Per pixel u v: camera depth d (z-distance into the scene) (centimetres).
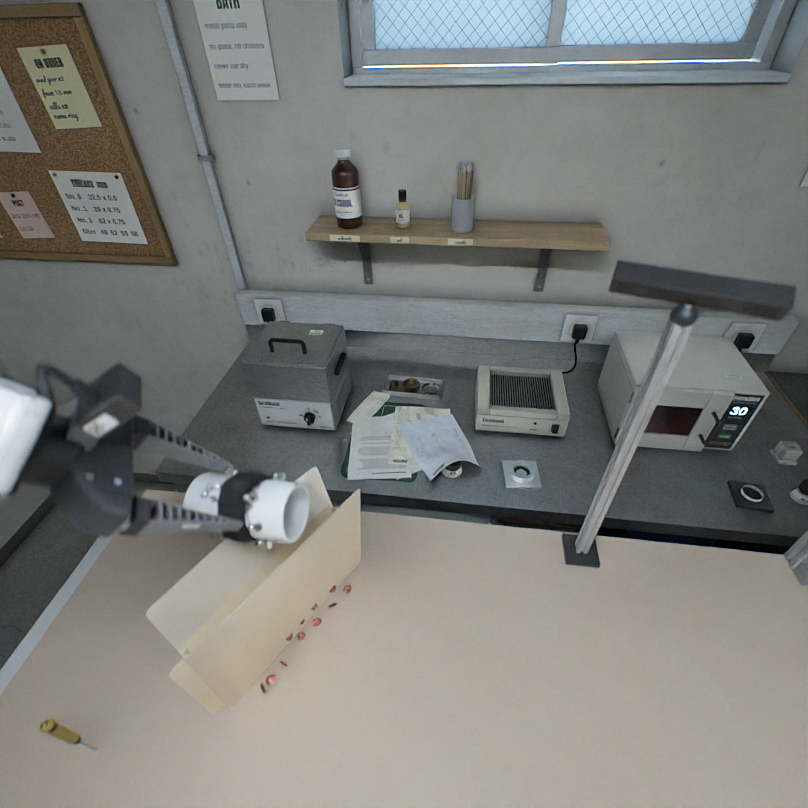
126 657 71.4
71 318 154.4
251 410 122.2
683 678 67.6
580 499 97.7
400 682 67.9
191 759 61.4
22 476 31.8
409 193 112.2
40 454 33.7
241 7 92.4
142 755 61.9
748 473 102.2
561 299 125.0
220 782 59.5
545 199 108.7
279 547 69.9
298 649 71.8
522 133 100.4
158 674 69.5
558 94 94.9
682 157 99.2
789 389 124.1
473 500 98.1
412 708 65.4
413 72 102.8
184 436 115.1
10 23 99.2
